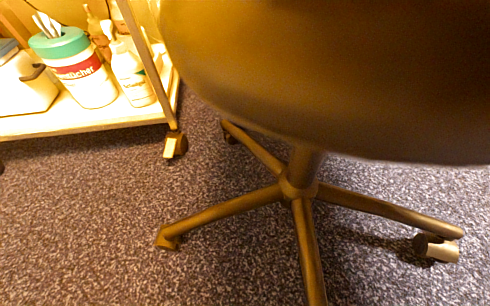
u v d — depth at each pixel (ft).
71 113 1.893
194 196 1.847
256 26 0.314
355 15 0.270
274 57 0.293
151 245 1.601
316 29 0.280
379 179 1.830
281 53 0.290
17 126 1.817
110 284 1.453
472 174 1.806
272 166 1.517
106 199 1.885
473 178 1.782
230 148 2.175
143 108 1.872
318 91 0.271
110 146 2.311
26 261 1.595
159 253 1.560
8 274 1.548
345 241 1.527
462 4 0.254
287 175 1.331
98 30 2.082
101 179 2.031
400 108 0.247
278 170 1.482
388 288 1.337
